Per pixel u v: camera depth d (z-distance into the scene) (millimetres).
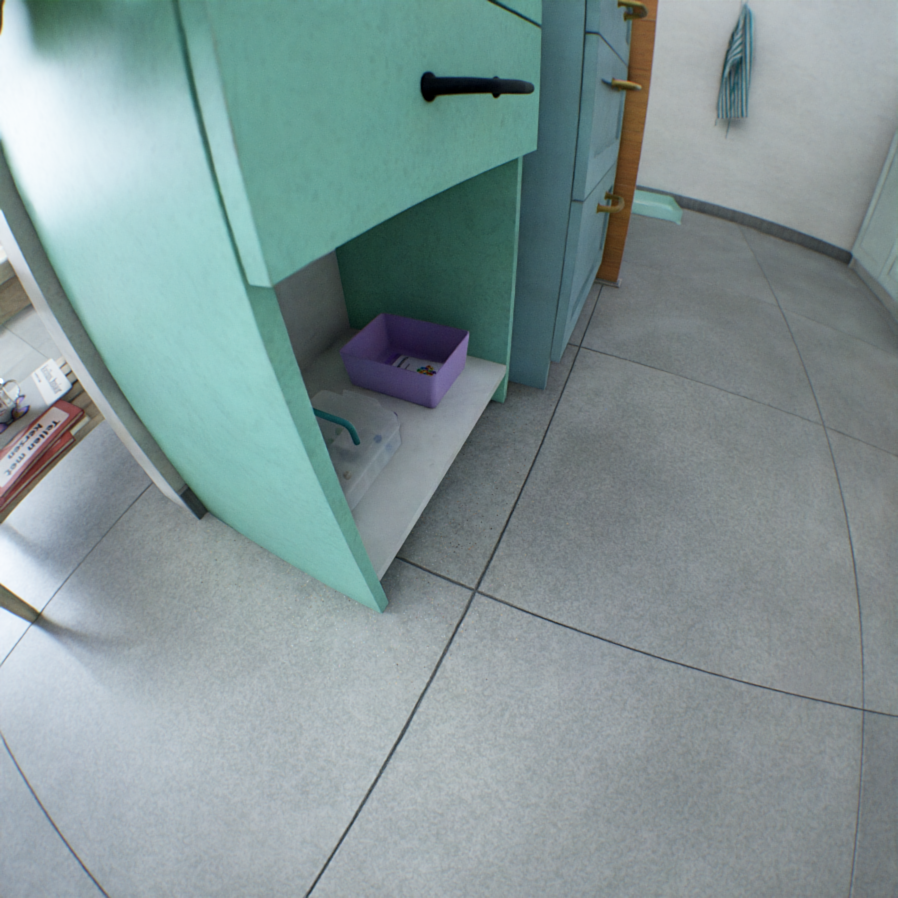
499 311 620
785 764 300
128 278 220
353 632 471
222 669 429
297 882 261
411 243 601
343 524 334
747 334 923
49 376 569
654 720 373
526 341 716
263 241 153
